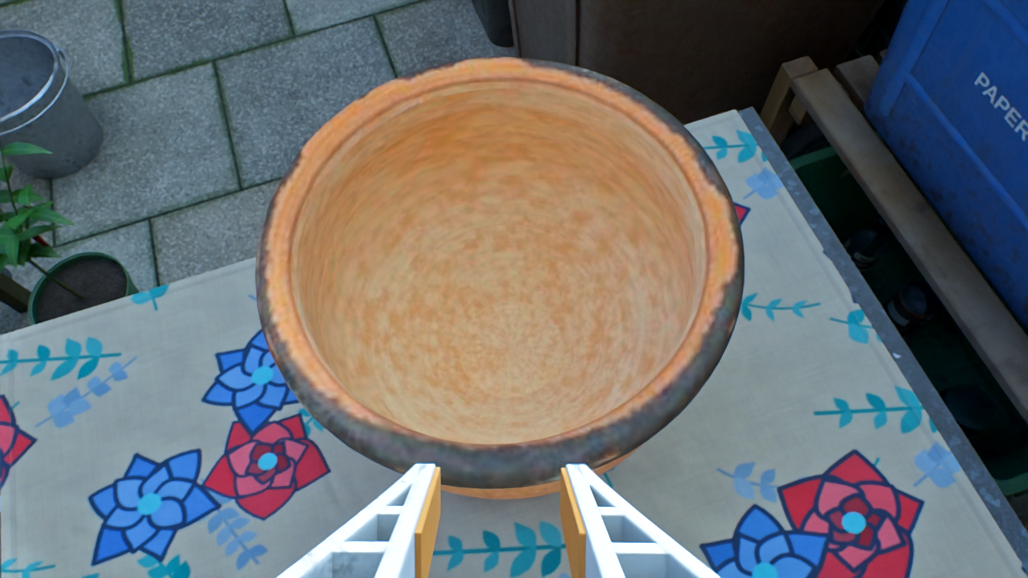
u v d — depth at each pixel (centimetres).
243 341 67.0
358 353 56.7
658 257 57.6
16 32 164.0
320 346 50.4
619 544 9.9
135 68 190.5
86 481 61.8
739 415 61.5
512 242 64.5
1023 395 79.6
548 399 60.4
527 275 65.3
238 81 186.5
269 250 45.5
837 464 59.3
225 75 187.7
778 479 59.0
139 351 67.1
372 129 50.7
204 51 192.0
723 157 73.6
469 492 46.7
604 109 50.4
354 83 184.2
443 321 64.0
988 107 76.2
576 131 55.1
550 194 62.5
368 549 9.8
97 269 144.0
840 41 122.9
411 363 59.9
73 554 59.1
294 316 43.5
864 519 57.3
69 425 64.1
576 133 55.4
